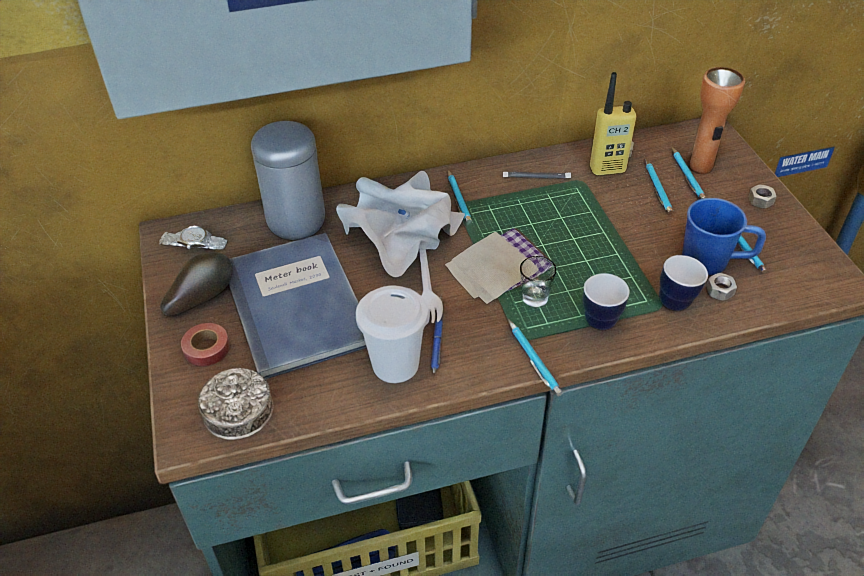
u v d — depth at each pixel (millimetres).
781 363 1262
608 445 1291
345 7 1044
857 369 2144
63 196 1287
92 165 1264
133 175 1295
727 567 1788
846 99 1606
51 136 1214
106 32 985
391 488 1140
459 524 1543
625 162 1407
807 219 1341
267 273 1247
